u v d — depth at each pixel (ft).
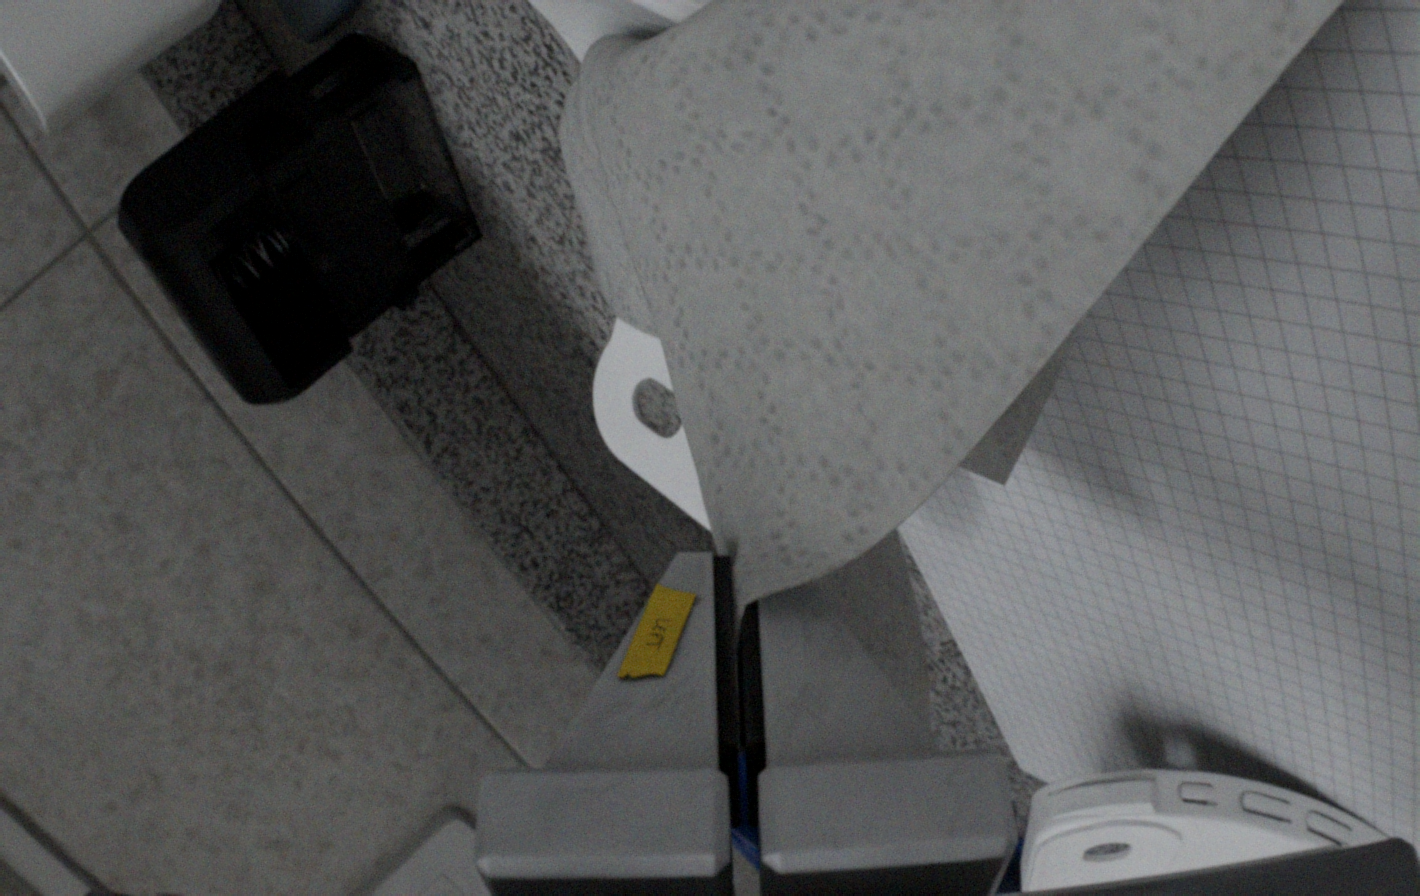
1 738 1.319
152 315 1.372
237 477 1.462
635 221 0.461
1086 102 0.301
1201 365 0.522
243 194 0.941
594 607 1.713
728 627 0.417
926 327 0.365
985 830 0.333
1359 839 0.652
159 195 0.942
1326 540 0.528
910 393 0.379
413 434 1.528
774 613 0.416
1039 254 0.327
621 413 0.842
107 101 1.291
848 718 0.380
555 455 1.636
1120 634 0.760
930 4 0.319
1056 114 0.307
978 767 0.348
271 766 1.537
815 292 0.391
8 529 1.301
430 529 1.620
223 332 1.013
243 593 1.487
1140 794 0.707
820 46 0.343
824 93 0.349
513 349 1.421
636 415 0.834
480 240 1.224
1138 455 0.610
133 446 1.380
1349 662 0.574
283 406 1.483
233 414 1.448
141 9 0.761
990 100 0.317
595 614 1.715
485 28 0.854
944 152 0.333
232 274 1.039
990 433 0.641
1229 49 0.275
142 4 0.760
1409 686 0.542
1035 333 0.339
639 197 0.447
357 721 1.599
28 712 1.338
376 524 1.576
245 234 1.111
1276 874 0.307
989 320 0.348
